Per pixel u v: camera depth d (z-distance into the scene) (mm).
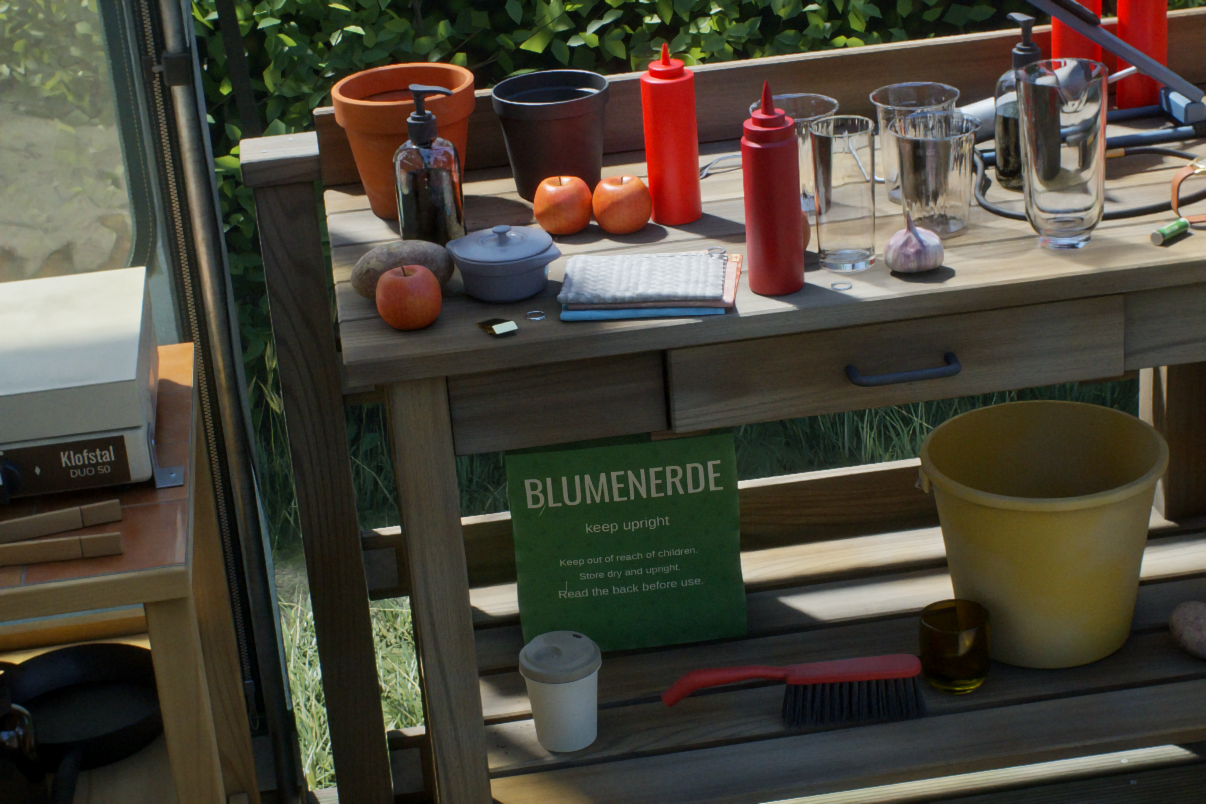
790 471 5234
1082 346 2454
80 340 2494
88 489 2466
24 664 2760
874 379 2393
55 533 2378
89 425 2401
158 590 2291
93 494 2454
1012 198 2619
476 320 2411
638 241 2584
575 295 2382
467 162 2841
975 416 2877
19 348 2486
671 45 5071
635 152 2863
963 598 2800
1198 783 3124
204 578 2873
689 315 2381
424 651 2487
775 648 2868
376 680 3105
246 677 3096
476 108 2818
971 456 2884
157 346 2707
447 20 5015
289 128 5051
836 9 5357
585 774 2649
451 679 2504
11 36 4994
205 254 2834
